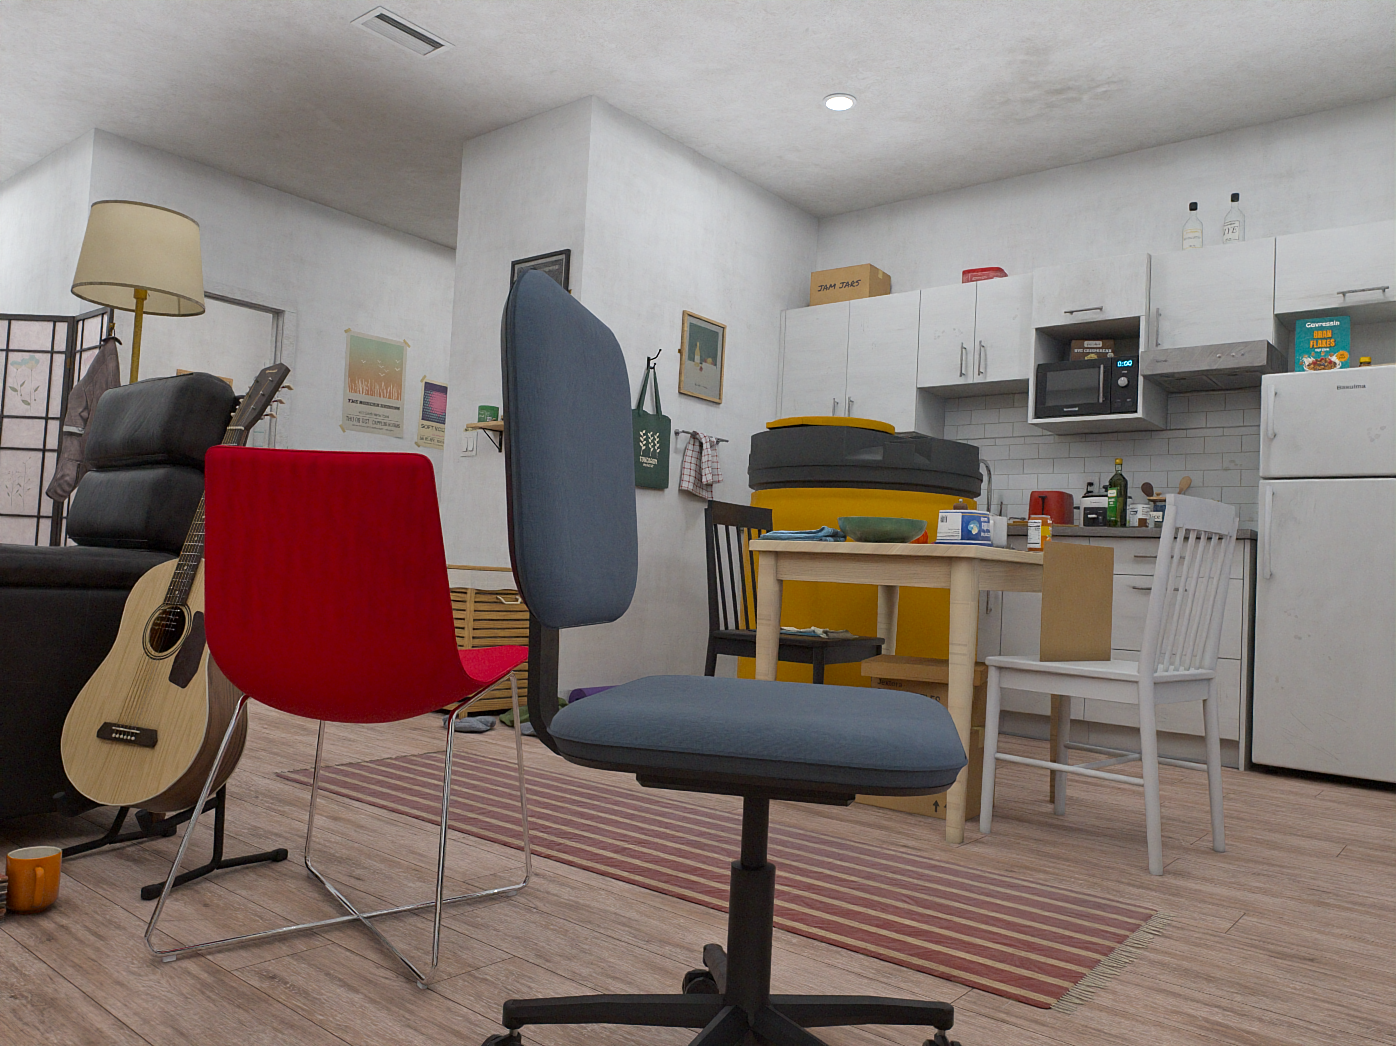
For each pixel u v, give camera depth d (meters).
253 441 7.954
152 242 3.089
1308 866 2.495
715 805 2.821
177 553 2.499
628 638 4.776
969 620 2.555
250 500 1.546
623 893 2.013
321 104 4.808
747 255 5.460
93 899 1.824
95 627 2.162
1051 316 4.661
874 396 5.283
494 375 4.865
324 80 4.563
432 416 6.812
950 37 3.936
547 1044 1.361
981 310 4.940
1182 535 2.413
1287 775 3.804
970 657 2.565
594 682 4.607
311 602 1.554
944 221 5.466
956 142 4.863
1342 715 3.628
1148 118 4.517
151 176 5.429
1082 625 2.722
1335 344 3.984
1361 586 3.619
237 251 5.790
